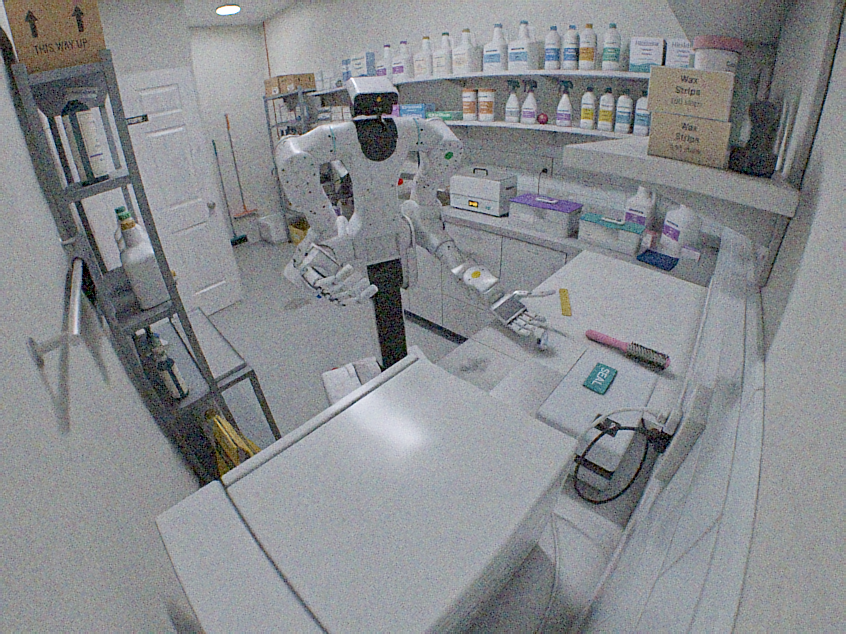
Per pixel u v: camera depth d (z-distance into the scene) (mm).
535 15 1682
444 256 1181
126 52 1849
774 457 146
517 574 479
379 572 271
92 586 184
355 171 944
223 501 327
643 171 299
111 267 2227
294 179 882
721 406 301
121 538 288
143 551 322
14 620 101
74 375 427
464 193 2037
